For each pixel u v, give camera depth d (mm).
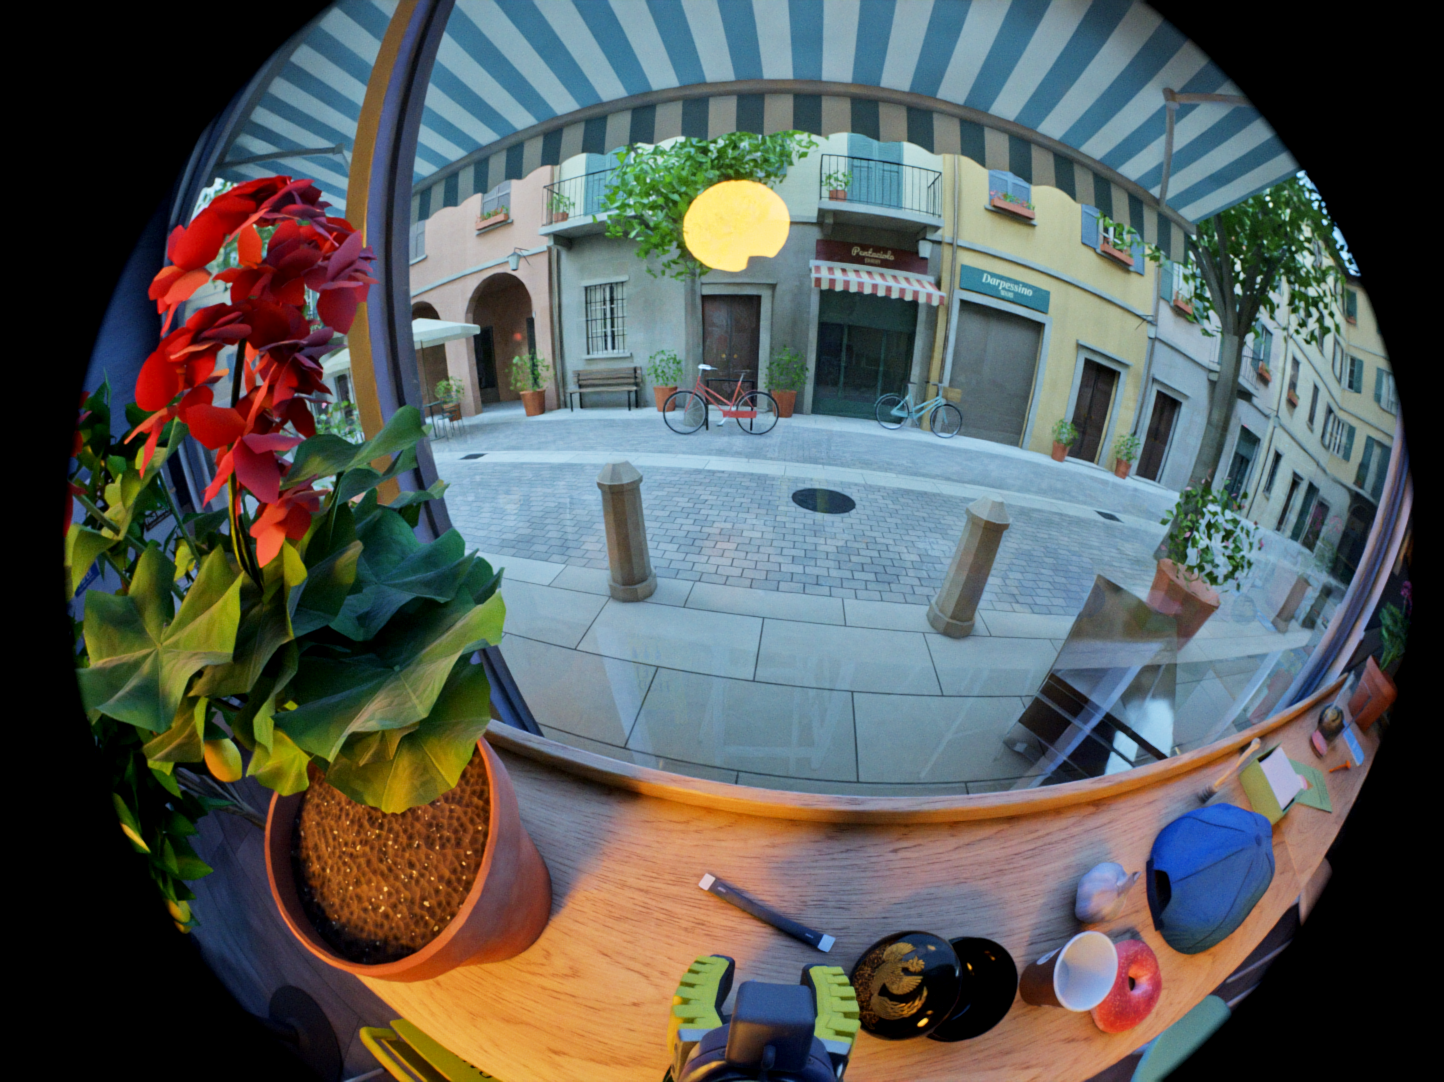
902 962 133
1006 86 516
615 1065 88
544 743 293
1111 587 1521
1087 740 1047
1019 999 101
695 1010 77
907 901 201
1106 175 664
